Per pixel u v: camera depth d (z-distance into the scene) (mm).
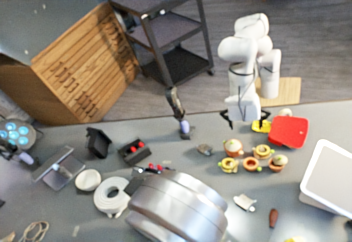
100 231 1072
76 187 1264
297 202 944
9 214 1260
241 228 935
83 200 1200
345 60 2544
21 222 1209
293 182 998
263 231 909
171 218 680
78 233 1093
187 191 718
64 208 1198
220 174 1103
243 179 1061
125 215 1091
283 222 911
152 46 2275
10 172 1463
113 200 1094
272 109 1271
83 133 1526
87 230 1091
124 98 3082
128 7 2182
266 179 1035
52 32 2265
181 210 691
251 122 1250
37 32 2223
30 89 2430
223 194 1040
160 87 3042
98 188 1158
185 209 694
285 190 986
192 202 704
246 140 1187
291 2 3567
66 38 2300
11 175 1444
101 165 1317
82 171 1324
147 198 733
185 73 2774
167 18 2724
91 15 2495
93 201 1182
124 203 1083
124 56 2963
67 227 1126
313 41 2872
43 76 2182
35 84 2301
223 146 1197
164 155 1253
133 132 1420
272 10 3556
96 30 2589
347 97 2237
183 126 1209
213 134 1261
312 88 2411
